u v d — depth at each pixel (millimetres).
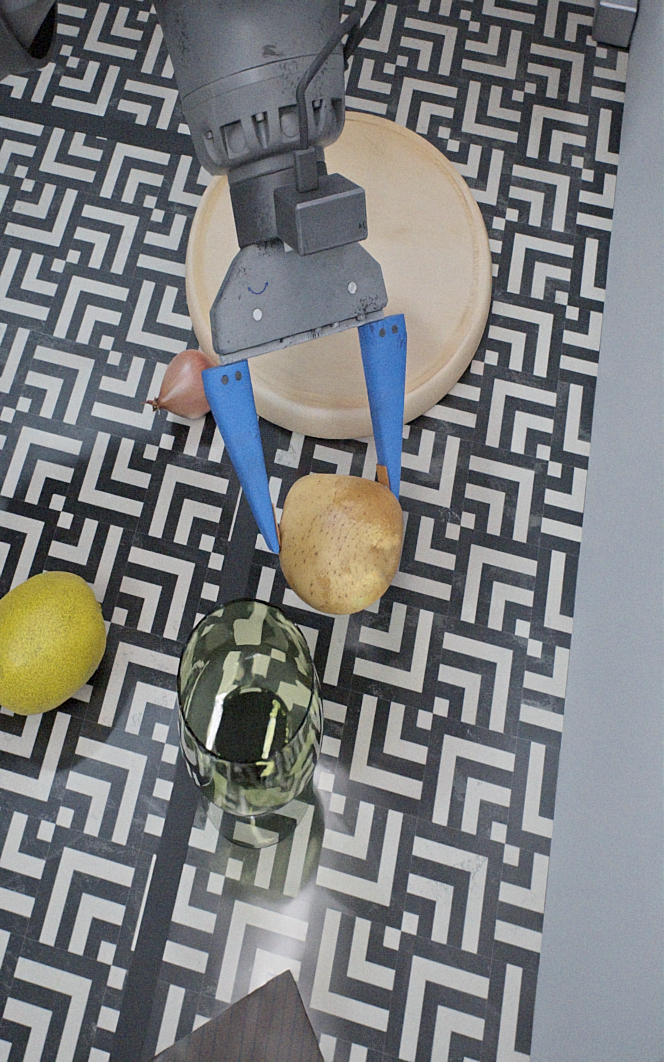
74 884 729
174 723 772
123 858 735
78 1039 692
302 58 610
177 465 852
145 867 733
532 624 799
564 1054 581
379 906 722
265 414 859
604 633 662
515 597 807
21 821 746
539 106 994
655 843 461
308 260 658
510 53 1020
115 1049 689
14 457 856
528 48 1022
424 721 771
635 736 532
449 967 707
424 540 826
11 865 734
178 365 837
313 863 733
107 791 753
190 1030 693
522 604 805
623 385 741
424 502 838
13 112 996
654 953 435
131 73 1014
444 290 883
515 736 766
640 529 602
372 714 773
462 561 819
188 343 896
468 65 1014
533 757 760
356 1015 696
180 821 745
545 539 825
